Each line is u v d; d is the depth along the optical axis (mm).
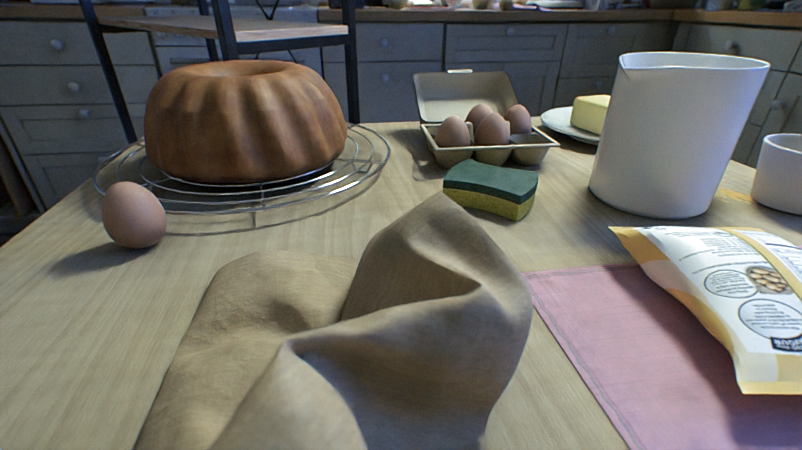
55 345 245
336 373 161
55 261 322
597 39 1798
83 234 358
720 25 1605
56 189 1705
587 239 358
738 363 208
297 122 416
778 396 218
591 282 302
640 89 358
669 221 388
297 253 286
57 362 234
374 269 210
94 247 340
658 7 1950
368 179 471
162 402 204
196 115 387
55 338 250
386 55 1668
